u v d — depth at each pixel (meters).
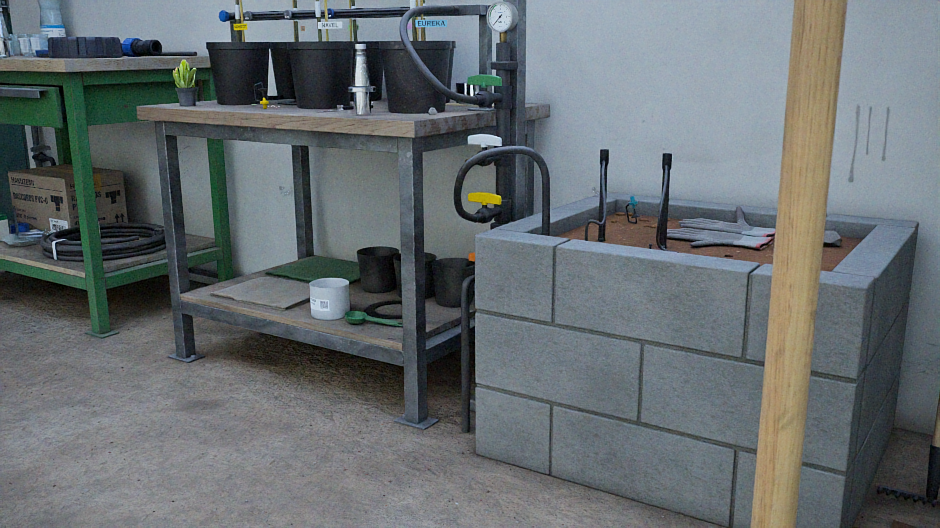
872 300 1.486
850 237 1.934
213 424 2.095
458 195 1.851
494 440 1.897
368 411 2.165
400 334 2.114
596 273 1.674
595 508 1.709
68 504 1.734
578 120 2.339
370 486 1.799
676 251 1.768
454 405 2.198
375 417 2.130
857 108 1.959
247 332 2.761
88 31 3.396
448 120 1.963
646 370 1.660
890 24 1.888
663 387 1.648
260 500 1.746
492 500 1.741
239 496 1.762
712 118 2.142
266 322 2.294
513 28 1.953
